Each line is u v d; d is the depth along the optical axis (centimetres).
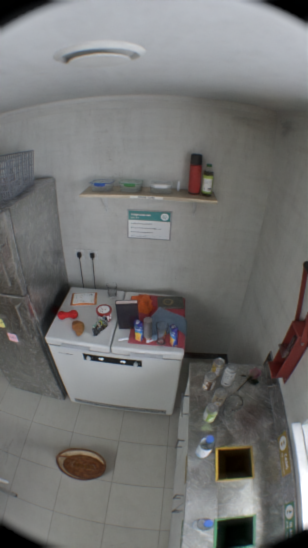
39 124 152.8
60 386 202.8
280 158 142.7
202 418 122.4
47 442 176.8
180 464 136.2
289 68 37.1
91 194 159.7
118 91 120.2
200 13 19.8
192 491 87.7
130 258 208.8
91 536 109.3
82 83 81.8
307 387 95.1
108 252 207.4
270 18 16.9
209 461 101.2
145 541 110.0
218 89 93.4
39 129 155.0
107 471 162.3
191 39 31.6
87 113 148.9
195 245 198.0
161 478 159.8
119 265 213.2
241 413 123.8
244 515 73.7
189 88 101.2
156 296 206.3
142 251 204.6
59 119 151.1
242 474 130.5
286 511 68.5
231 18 19.9
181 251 201.8
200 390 137.6
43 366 183.4
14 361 186.4
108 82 85.5
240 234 189.6
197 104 141.7
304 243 115.3
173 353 160.9
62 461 162.0
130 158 165.9
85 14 19.5
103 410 211.9
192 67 55.5
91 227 196.5
